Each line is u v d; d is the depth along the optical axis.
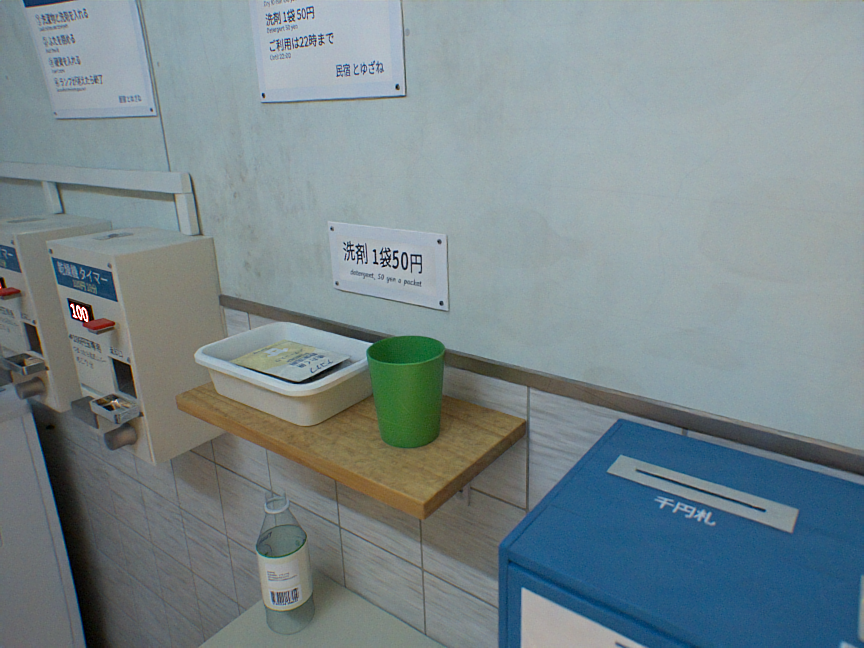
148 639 1.469
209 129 0.804
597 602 0.346
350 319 0.739
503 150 0.552
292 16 0.657
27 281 0.949
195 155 0.838
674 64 0.449
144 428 0.837
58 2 0.927
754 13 0.412
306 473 0.884
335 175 0.688
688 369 0.504
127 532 1.374
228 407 0.662
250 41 0.712
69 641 1.496
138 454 0.874
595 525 0.394
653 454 0.473
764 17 0.410
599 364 0.552
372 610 0.852
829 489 0.425
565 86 0.503
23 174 1.135
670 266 0.490
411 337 0.601
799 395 0.458
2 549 1.345
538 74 0.514
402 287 0.667
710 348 0.489
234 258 0.848
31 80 1.058
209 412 0.657
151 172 0.877
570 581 0.353
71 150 1.048
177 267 0.829
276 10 0.668
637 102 0.472
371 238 0.675
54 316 0.986
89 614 1.688
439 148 0.594
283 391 0.587
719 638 0.309
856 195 0.405
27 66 1.051
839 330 0.432
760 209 0.441
